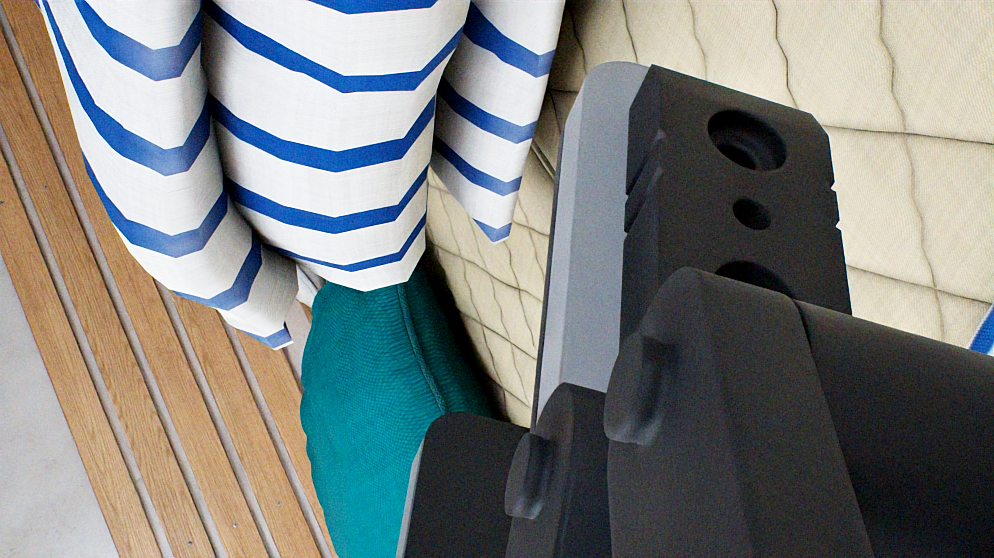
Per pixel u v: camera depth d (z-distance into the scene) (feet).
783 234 0.277
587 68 1.693
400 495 2.678
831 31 1.163
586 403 0.228
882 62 1.128
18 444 4.695
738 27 1.308
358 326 2.738
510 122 1.657
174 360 4.889
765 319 0.169
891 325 1.247
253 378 4.953
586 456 0.220
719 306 0.168
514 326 2.454
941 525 0.169
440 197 2.617
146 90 1.281
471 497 0.448
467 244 2.541
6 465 4.662
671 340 0.179
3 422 4.710
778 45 1.259
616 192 0.304
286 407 4.917
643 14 1.485
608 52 1.605
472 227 2.479
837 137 1.225
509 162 1.748
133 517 4.669
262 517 4.786
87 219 5.028
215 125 1.471
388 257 1.747
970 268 1.110
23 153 5.038
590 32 1.632
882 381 0.170
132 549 4.631
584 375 0.262
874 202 1.199
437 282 2.867
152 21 1.187
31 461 4.684
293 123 1.387
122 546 4.628
